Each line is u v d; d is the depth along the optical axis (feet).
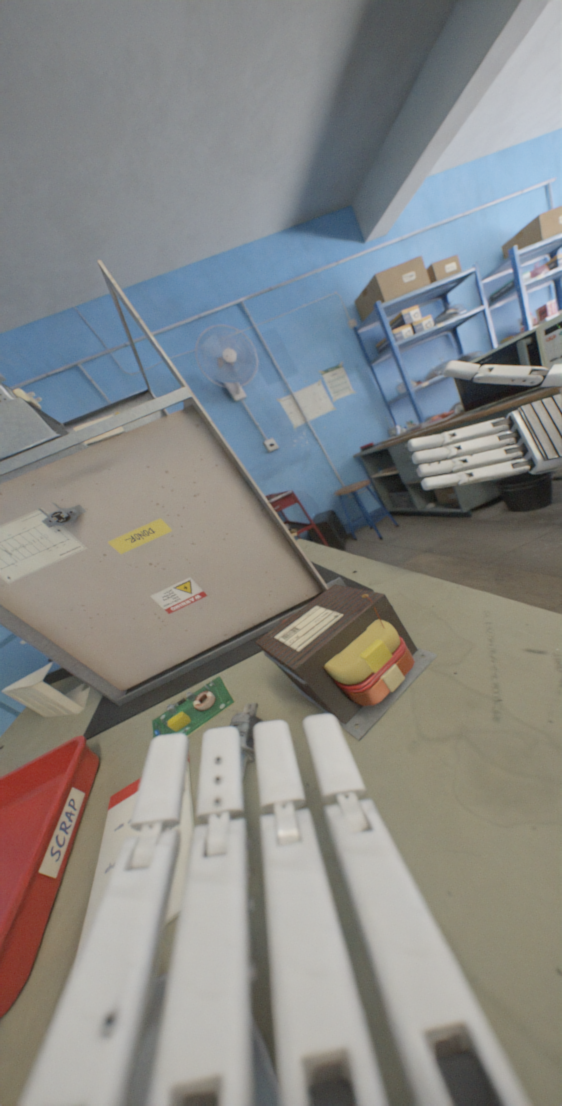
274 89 3.941
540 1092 0.268
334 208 6.369
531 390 4.397
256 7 3.190
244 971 0.173
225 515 1.126
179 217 5.071
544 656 0.648
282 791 0.283
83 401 6.427
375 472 8.327
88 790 0.821
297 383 7.372
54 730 1.242
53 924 0.561
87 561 1.057
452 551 5.427
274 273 6.535
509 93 5.521
